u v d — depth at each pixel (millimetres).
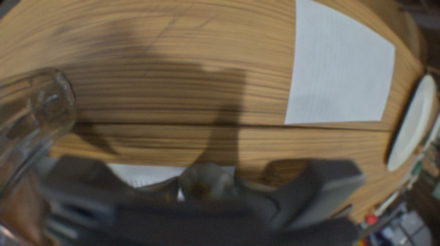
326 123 150
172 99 113
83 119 105
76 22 63
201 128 130
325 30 100
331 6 87
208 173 123
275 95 125
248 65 110
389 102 158
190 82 109
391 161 222
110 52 86
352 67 121
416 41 795
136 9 74
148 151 131
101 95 100
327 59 114
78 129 108
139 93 106
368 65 122
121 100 106
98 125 112
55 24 55
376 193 368
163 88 108
